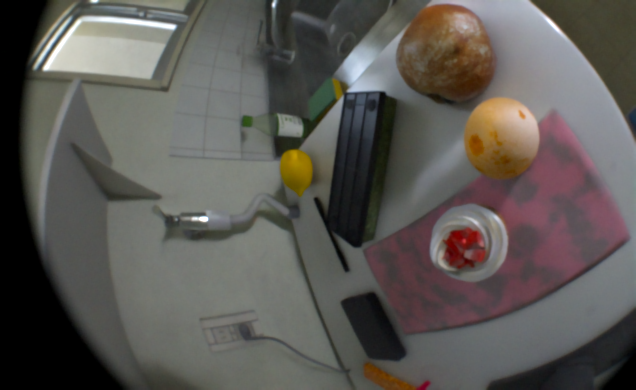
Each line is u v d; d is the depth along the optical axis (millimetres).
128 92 300
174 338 145
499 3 156
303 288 388
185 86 437
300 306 356
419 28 158
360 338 227
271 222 437
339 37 812
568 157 111
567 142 112
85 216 94
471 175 178
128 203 222
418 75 171
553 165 120
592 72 94
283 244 425
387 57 265
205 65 514
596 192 87
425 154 216
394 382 174
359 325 232
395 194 240
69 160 71
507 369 91
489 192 161
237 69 597
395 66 254
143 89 339
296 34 750
